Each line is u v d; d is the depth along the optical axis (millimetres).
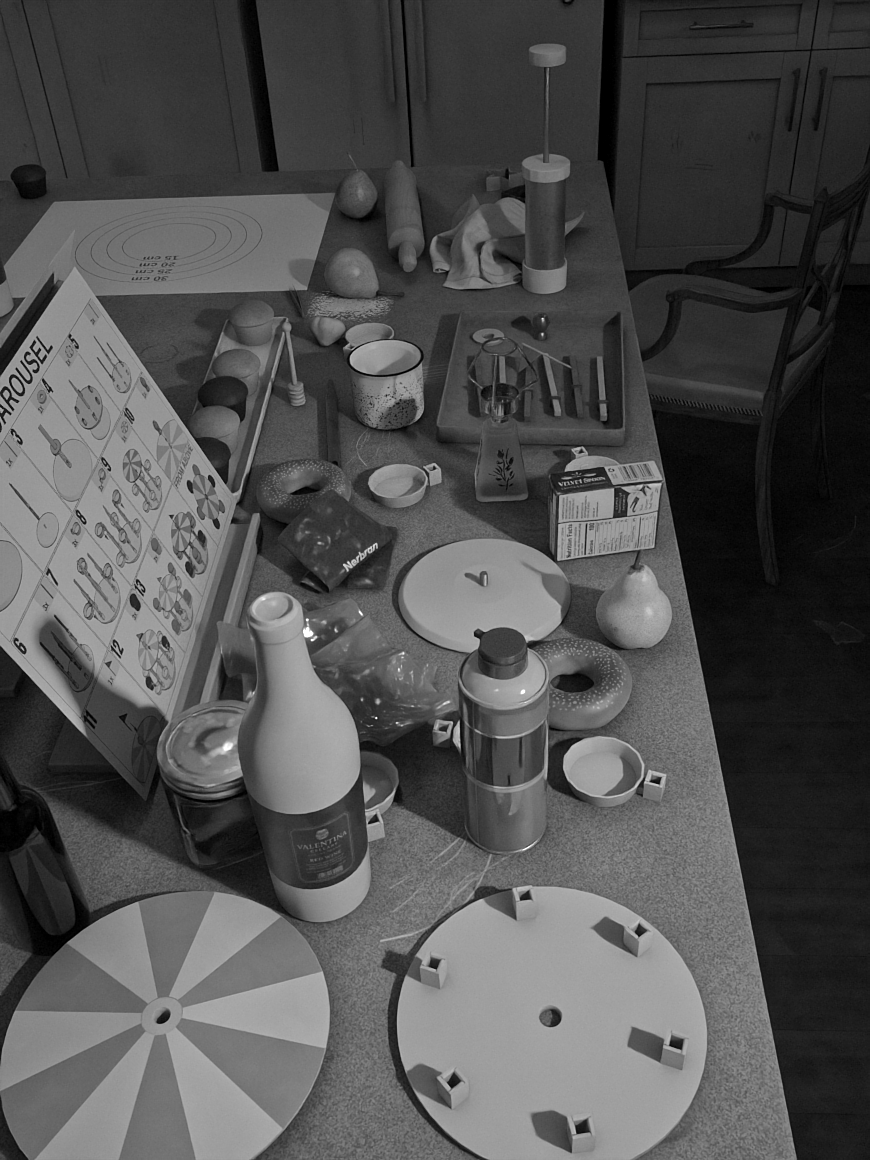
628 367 1471
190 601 1103
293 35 3054
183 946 815
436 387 1456
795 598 2494
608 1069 751
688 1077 744
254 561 1193
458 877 880
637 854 888
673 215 3459
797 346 2269
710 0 3072
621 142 3320
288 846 791
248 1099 732
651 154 3346
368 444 1360
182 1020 763
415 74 3103
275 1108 729
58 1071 751
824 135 3289
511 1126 726
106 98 3313
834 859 1968
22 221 1958
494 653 785
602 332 1539
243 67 3235
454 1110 735
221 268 1765
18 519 896
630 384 1438
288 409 1432
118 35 3202
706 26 3073
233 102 3297
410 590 1130
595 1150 712
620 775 946
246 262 1777
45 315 1020
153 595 1045
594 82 3095
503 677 791
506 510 1244
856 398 3114
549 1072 751
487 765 830
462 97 3135
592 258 1730
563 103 3133
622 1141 715
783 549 2627
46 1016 784
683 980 798
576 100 3127
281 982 794
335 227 1870
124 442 1079
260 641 699
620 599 1033
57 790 968
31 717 1036
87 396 1044
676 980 798
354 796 788
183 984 786
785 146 3306
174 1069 741
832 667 2326
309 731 737
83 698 903
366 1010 798
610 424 1361
